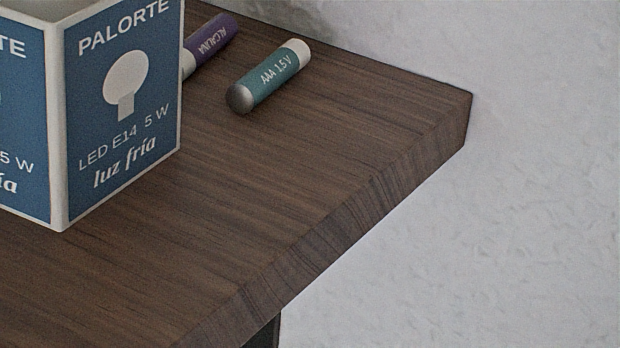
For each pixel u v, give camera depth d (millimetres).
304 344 496
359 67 409
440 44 400
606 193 389
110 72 303
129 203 323
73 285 289
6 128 300
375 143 363
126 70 310
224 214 322
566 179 395
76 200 309
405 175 369
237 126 365
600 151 384
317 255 330
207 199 328
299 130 366
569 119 385
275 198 331
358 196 341
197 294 290
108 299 286
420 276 446
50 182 301
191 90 383
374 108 383
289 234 316
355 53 418
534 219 408
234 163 346
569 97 382
